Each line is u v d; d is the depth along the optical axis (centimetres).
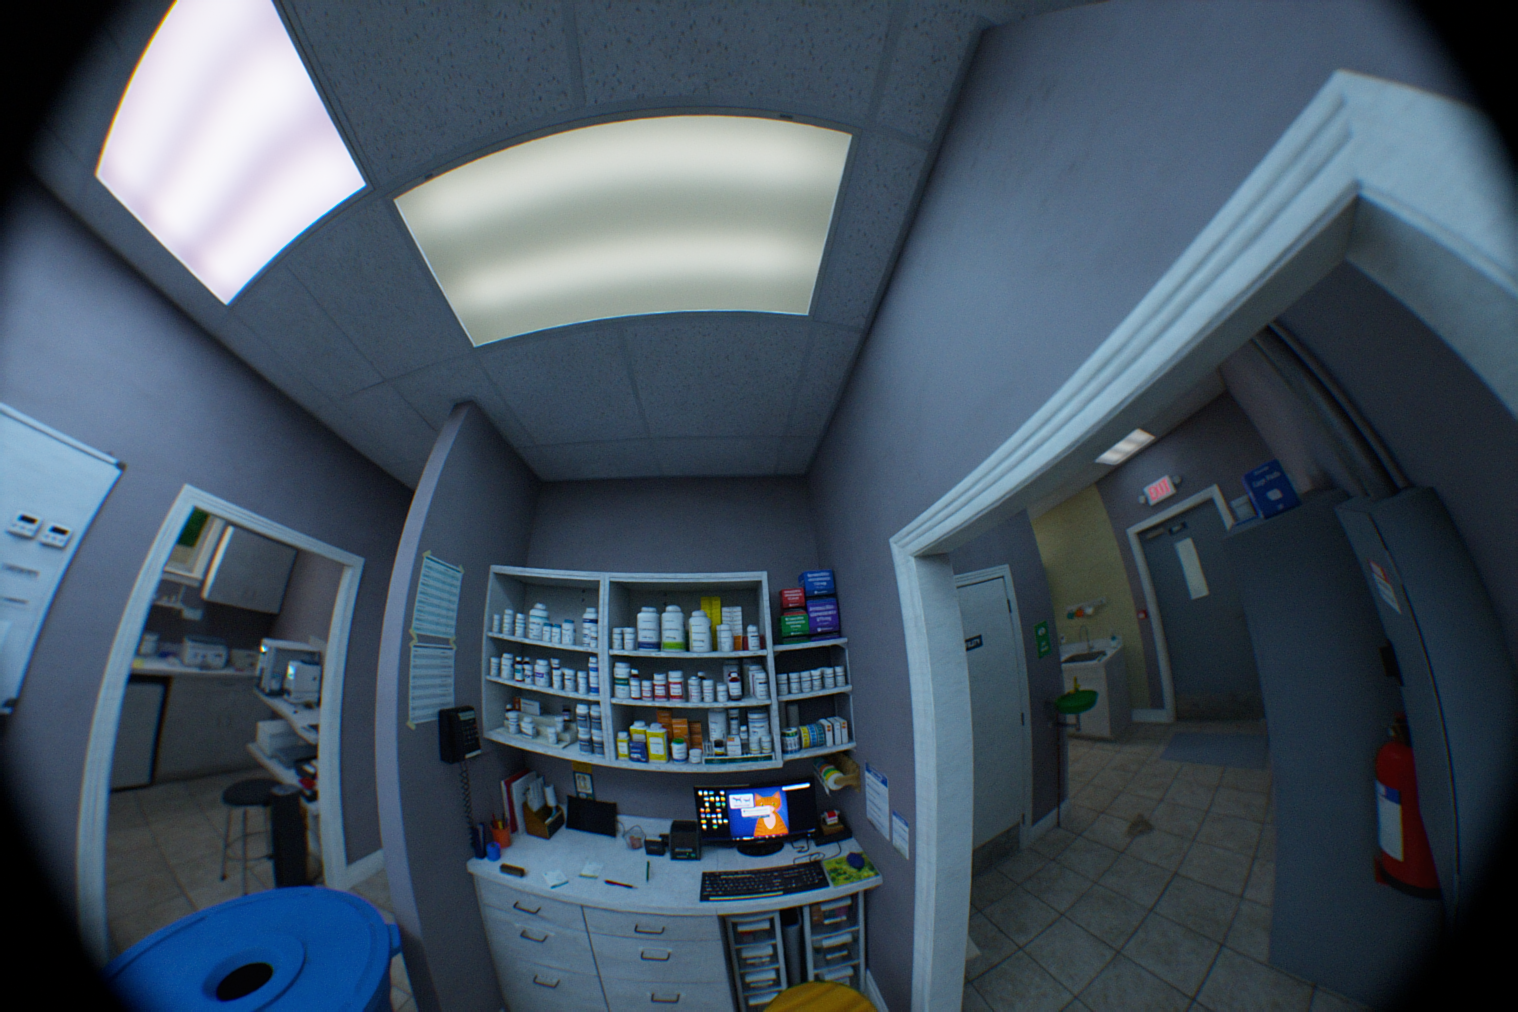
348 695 55.1
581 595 130.3
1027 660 138.0
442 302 49.4
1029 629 147.5
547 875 40.8
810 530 160.6
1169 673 107.0
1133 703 132.6
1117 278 15.8
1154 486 147.5
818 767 99.9
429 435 97.0
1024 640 144.0
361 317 37.0
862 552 102.7
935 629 64.3
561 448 129.5
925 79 20.9
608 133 30.1
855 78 23.4
